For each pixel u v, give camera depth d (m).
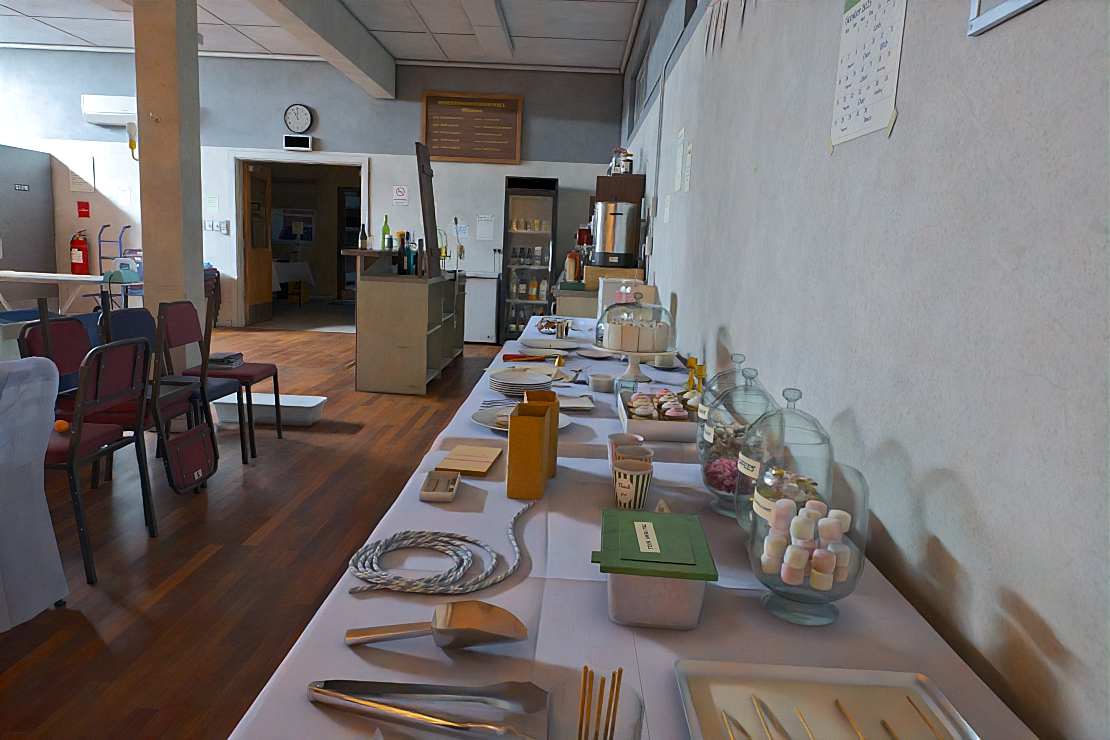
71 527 2.939
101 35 8.367
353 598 0.924
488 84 8.866
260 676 2.010
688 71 3.564
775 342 1.839
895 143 1.202
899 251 1.167
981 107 0.950
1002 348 0.878
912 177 1.135
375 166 9.047
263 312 9.981
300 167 13.638
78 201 9.206
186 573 2.592
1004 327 0.876
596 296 4.977
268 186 9.940
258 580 2.565
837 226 1.447
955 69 1.021
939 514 1.004
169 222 4.210
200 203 4.404
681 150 3.657
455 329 7.740
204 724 1.804
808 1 1.707
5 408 2.062
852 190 1.378
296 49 8.586
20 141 9.116
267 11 5.643
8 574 2.138
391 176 9.060
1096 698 0.699
